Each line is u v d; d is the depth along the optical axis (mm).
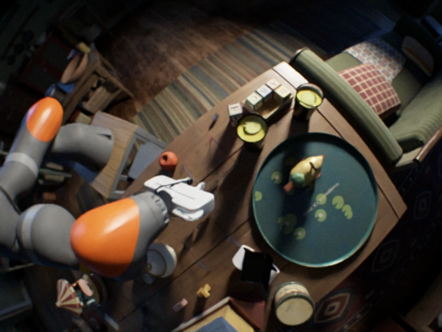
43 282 1297
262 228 542
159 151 1194
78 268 221
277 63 1378
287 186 442
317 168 471
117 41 1495
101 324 1106
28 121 205
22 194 197
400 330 874
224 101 575
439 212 1258
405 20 763
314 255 533
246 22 1433
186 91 1378
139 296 538
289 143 556
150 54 1437
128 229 241
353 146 536
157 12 1510
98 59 784
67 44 1031
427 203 1269
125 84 1418
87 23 1118
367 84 750
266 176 551
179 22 1466
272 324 525
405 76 891
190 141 568
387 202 542
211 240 548
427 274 1224
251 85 577
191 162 564
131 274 264
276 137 563
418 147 566
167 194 369
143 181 564
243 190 555
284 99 535
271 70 580
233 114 484
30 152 222
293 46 1391
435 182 1278
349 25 1413
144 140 1161
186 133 571
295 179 427
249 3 1231
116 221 228
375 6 1453
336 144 553
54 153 388
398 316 1206
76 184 1363
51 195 1302
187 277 541
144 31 1481
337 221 538
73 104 882
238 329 426
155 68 1417
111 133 642
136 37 1478
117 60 1458
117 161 642
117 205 254
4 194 120
